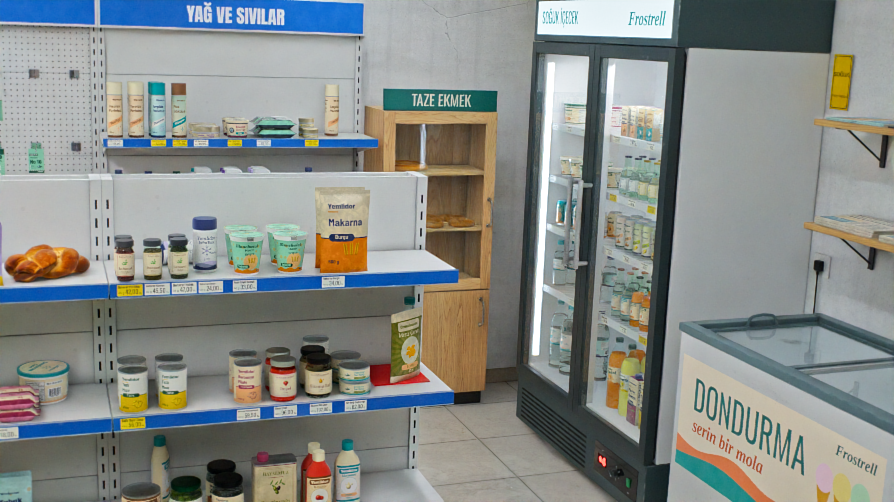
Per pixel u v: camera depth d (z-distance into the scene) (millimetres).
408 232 3231
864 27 3812
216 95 4970
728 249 3993
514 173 5611
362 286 2892
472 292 5288
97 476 3057
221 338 3101
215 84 4959
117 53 4788
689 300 3978
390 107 4984
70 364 2971
